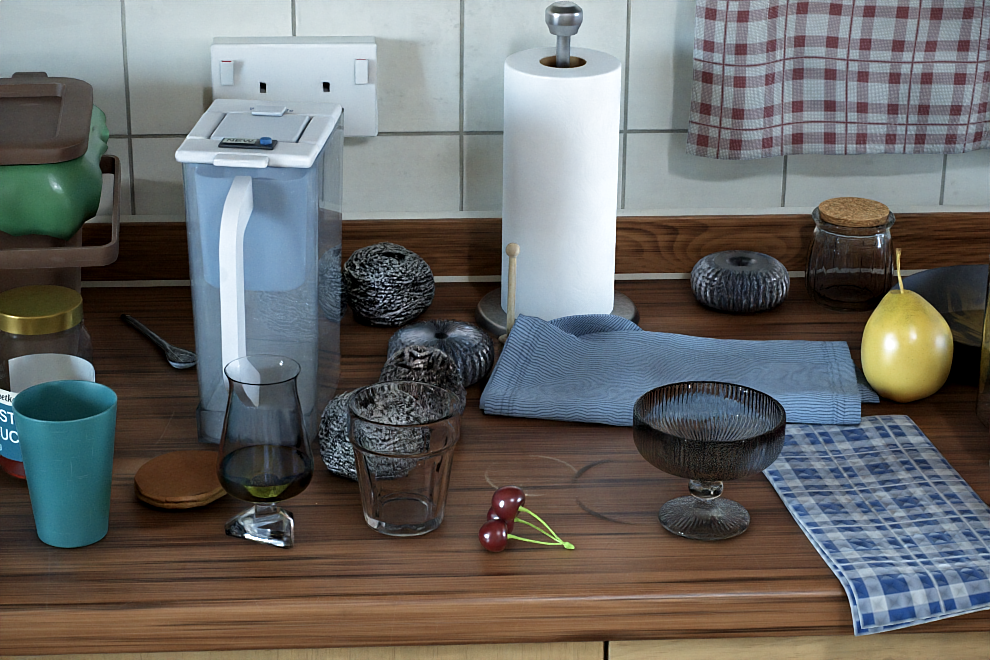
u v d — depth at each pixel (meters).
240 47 2.057
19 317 1.719
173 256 2.149
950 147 2.100
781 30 2.046
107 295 2.133
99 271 2.149
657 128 2.146
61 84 1.976
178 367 1.970
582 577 1.643
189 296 2.133
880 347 1.897
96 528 1.676
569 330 1.991
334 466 1.775
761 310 2.106
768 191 2.177
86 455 1.642
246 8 2.077
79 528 1.667
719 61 2.052
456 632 1.624
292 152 1.734
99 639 1.607
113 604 1.602
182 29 2.080
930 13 2.043
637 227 2.170
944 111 2.083
